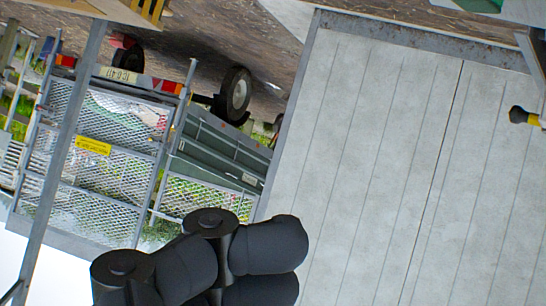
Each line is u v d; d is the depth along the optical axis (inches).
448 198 186.83
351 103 197.91
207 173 346.71
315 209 196.38
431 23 189.75
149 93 271.41
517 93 185.64
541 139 182.22
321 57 202.27
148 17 118.56
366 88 197.34
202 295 7.89
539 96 183.87
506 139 184.78
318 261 194.04
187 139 271.68
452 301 182.66
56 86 283.30
